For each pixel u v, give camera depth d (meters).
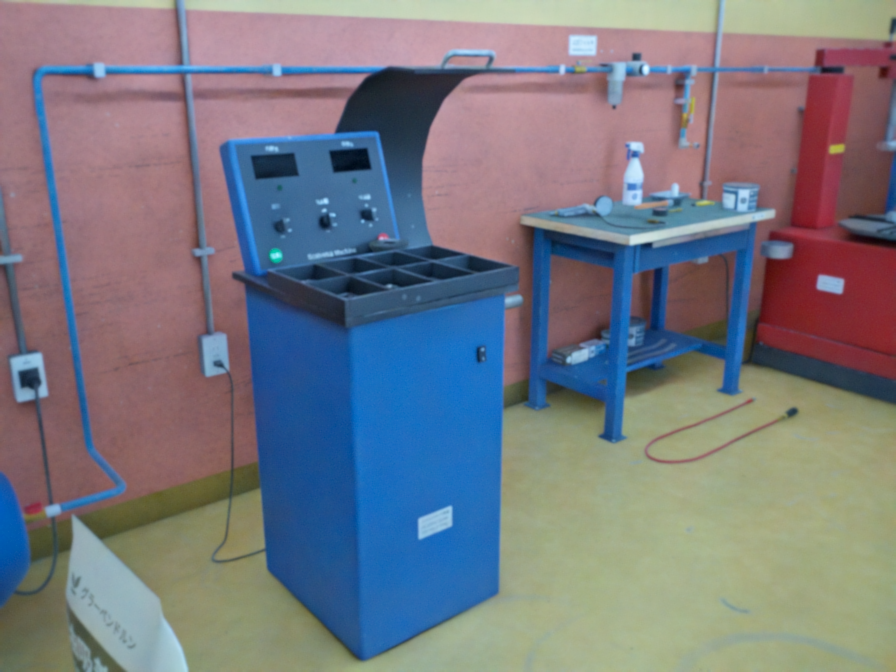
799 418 3.355
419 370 1.861
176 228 2.411
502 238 3.222
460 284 1.850
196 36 2.317
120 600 1.379
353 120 2.503
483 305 1.936
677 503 2.699
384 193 2.255
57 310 2.260
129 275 2.359
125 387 2.429
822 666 1.960
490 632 2.081
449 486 2.008
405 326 1.806
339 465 1.865
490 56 2.268
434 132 2.901
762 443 3.131
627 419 3.348
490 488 2.101
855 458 3.009
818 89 3.674
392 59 2.727
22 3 2.039
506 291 1.943
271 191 2.058
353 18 2.604
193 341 2.527
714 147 3.932
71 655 2.001
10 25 2.034
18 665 1.968
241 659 1.987
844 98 3.671
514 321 3.372
